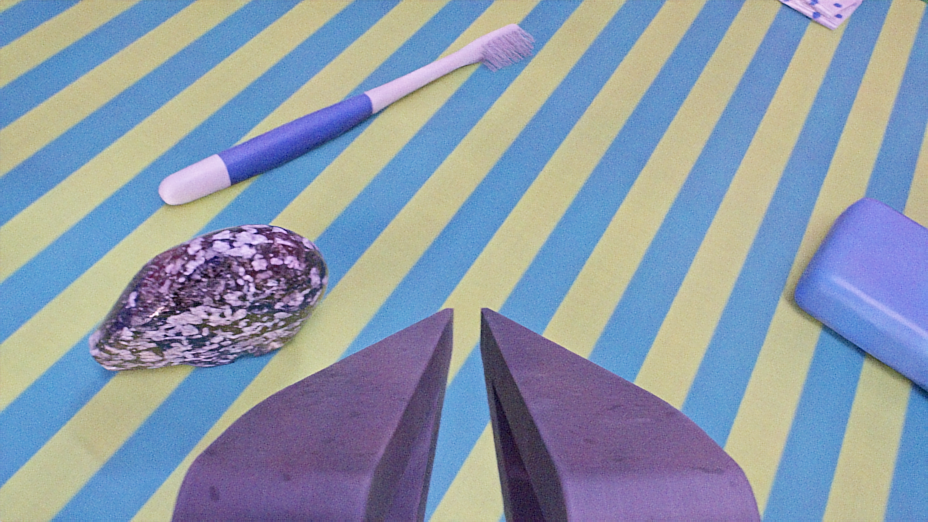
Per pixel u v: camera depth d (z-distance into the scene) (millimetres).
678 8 391
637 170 317
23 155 275
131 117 293
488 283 272
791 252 302
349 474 72
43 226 258
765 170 328
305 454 76
